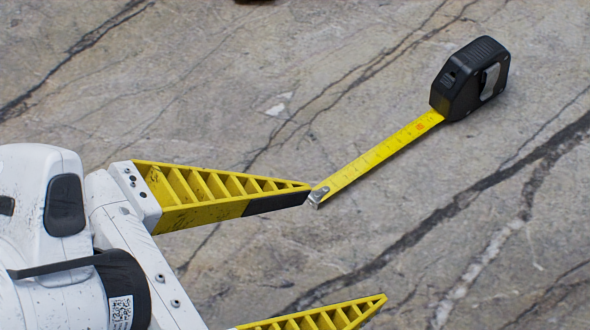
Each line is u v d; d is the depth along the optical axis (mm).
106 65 1154
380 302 916
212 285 1039
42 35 1170
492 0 1207
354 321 895
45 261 771
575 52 1176
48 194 775
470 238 1068
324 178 1096
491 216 1080
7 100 1131
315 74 1155
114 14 1186
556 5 1206
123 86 1142
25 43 1165
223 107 1133
